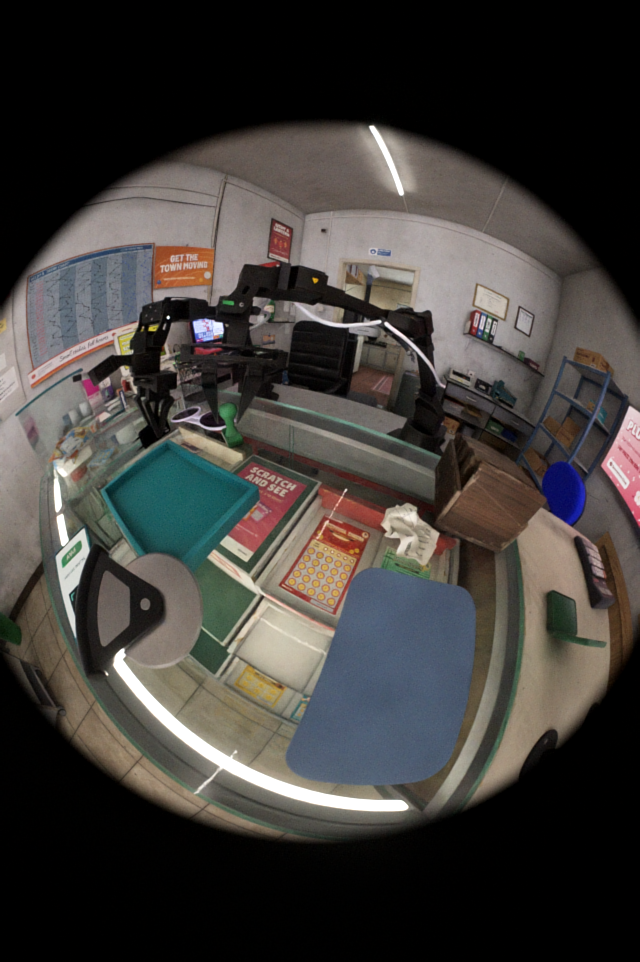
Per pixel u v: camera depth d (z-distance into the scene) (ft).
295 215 3.761
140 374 0.688
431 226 2.787
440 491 0.761
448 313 5.245
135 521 0.562
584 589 0.346
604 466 1.350
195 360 0.684
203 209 1.513
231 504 0.683
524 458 4.358
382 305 13.968
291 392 2.900
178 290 3.137
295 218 3.906
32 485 1.430
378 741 0.196
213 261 3.296
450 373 6.107
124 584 0.347
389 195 1.867
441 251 3.505
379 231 3.886
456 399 7.196
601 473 1.483
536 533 0.682
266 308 6.055
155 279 2.333
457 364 6.364
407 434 1.899
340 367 4.512
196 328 3.748
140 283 2.082
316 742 0.203
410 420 1.939
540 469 3.581
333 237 4.726
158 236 1.403
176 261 2.403
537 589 0.455
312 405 2.581
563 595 0.363
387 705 0.276
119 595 0.320
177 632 0.319
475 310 4.119
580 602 0.307
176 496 0.676
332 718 0.257
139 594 0.343
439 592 0.508
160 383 0.681
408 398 7.061
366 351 16.023
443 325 5.677
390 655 0.380
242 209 2.283
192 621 0.350
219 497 0.699
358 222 3.818
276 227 3.769
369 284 4.650
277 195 2.360
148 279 2.183
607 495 1.216
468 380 5.810
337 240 4.796
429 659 0.359
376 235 4.084
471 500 0.566
